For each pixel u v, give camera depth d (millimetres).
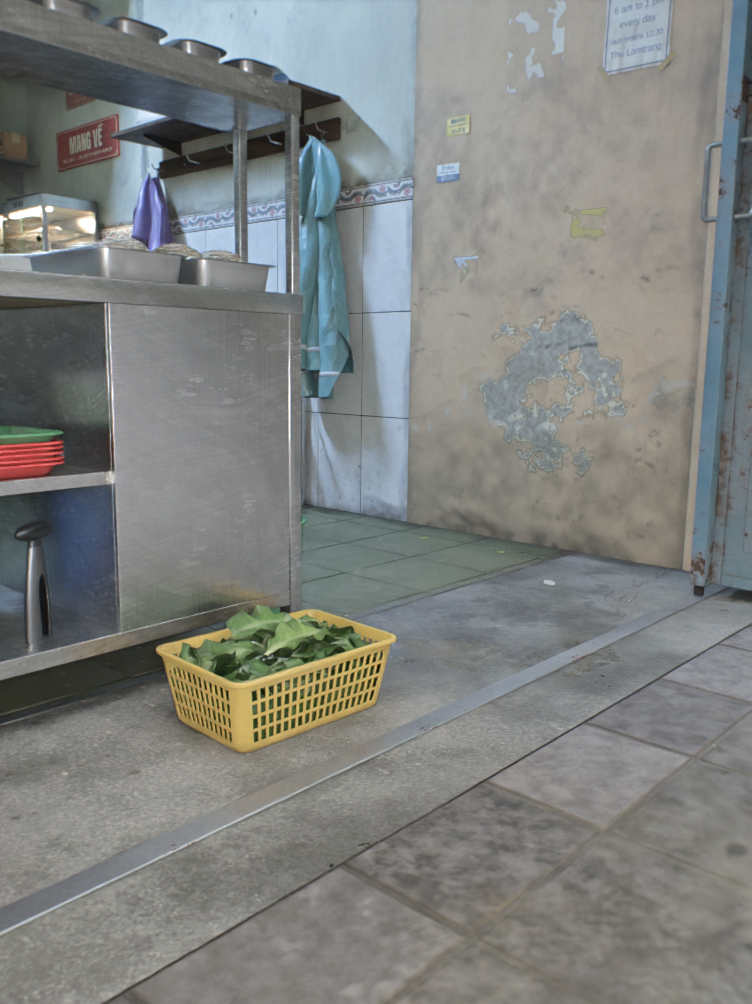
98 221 4597
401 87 3149
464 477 3160
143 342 1427
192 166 3979
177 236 4150
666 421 2622
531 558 2778
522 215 2874
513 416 2987
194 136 3908
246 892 1020
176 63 1409
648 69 2536
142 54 1363
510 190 2894
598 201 2688
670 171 2527
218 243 3950
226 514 1597
